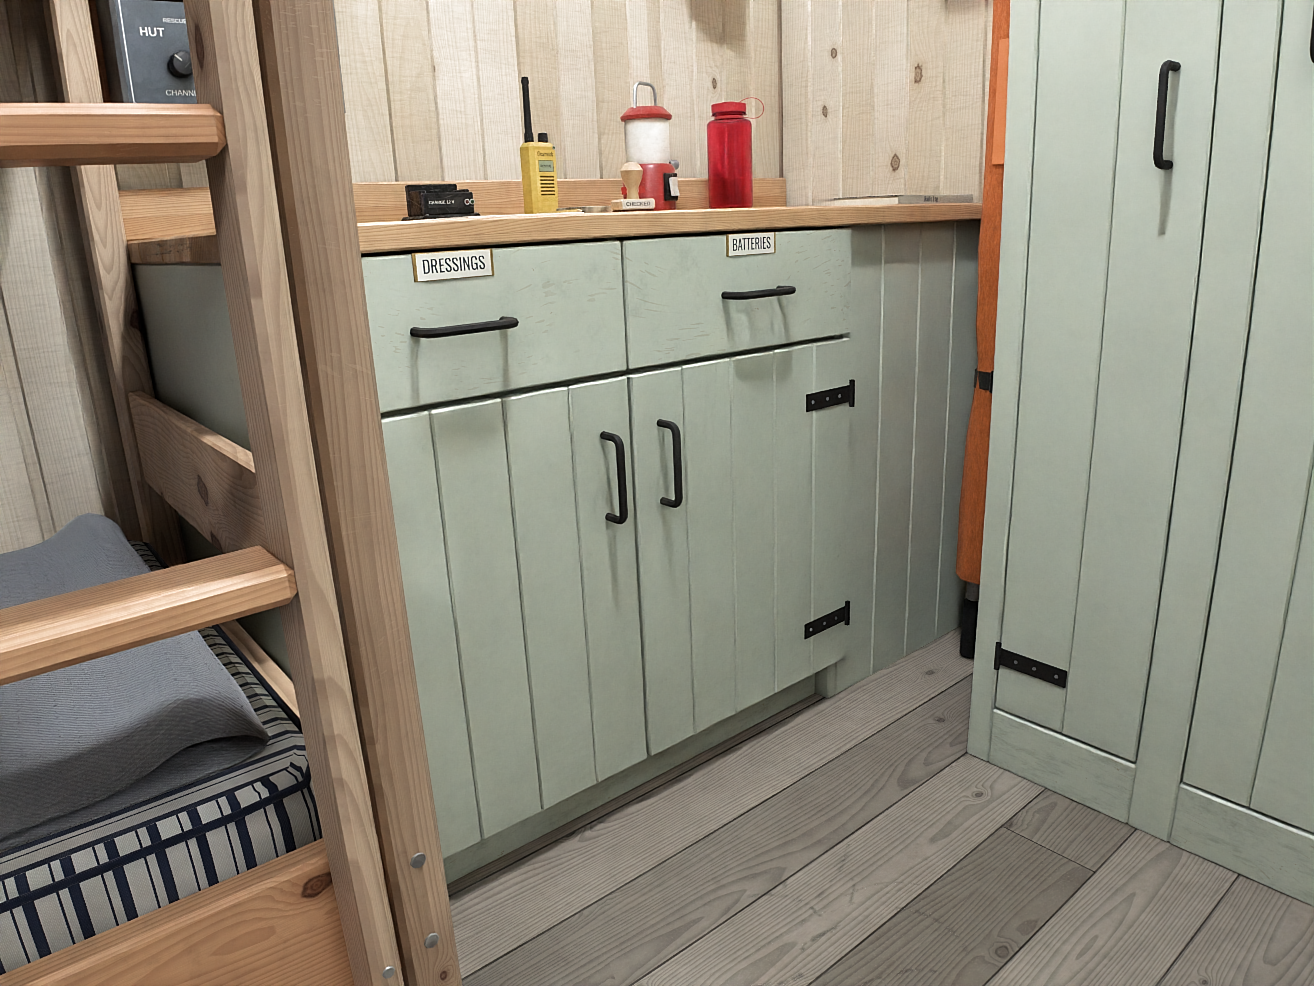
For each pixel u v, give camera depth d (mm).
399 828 676
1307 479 991
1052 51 1105
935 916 1112
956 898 1140
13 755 671
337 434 587
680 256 1183
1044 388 1217
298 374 516
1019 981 1005
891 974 1027
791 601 1476
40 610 480
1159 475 1122
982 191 1689
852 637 1648
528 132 1413
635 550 1234
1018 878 1167
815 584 1508
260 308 494
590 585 1195
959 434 1747
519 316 1046
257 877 633
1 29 1098
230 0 451
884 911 1125
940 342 1645
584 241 1163
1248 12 930
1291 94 919
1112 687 1232
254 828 654
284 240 553
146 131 441
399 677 651
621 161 1761
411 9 1438
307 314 560
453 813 1124
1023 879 1165
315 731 589
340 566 609
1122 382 1133
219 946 612
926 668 1731
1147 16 1011
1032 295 1201
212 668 758
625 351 1156
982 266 1556
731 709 1432
